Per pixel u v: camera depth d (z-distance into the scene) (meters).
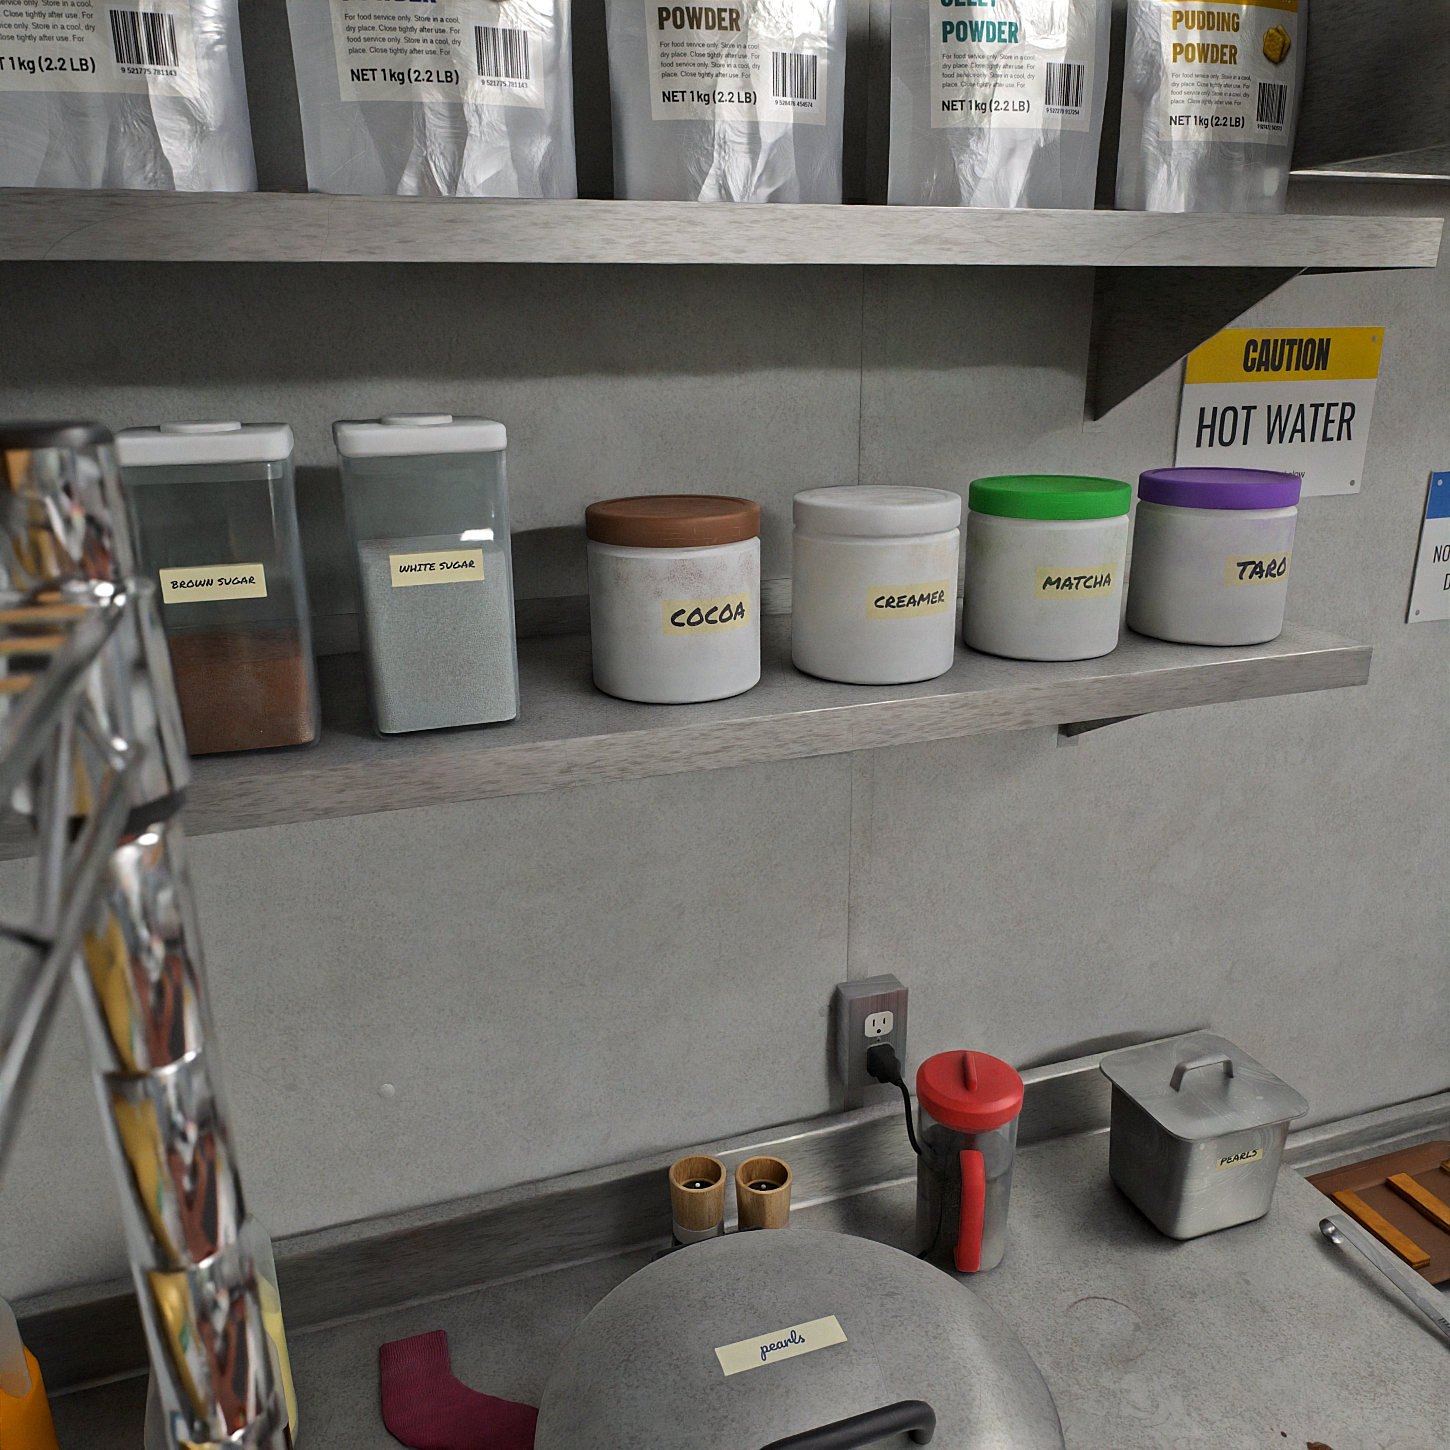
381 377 0.988
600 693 0.919
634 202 0.728
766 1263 0.906
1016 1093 1.202
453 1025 1.185
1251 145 1.000
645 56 0.847
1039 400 1.189
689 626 0.867
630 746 0.834
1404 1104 1.678
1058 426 1.205
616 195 0.880
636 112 0.857
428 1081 1.194
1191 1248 1.285
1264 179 1.019
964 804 1.305
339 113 0.775
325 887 1.101
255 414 0.965
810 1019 1.324
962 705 0.912
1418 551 1.406
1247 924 1.500
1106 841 1.386
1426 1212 1.517
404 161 0.784
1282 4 0.989
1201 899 1.462
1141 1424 1.080
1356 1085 1.662
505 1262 1.248
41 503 0.209
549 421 1.042
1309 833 1.488
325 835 1.086
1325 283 1.257
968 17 0.886
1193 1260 1.269
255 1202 1.172
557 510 1.067
